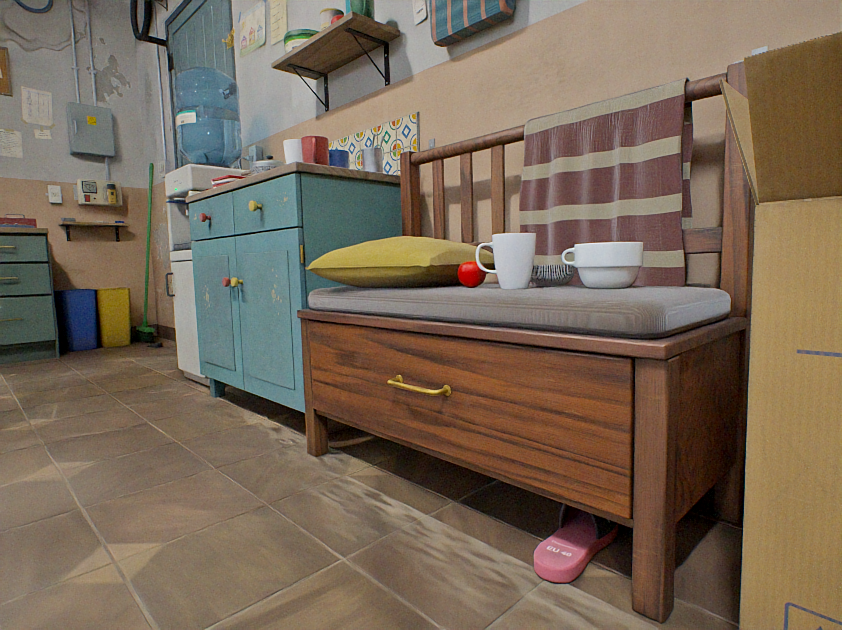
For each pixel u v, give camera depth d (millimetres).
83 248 3548
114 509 1089
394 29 1667
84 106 3427
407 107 1694
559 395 787
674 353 680
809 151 476
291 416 1733
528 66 1346
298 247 1386
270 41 2304
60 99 3413
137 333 3717
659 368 675
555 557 823
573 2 1240
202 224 1864
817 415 509
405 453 1373
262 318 1571
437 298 979
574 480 781
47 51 3351
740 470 952
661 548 694
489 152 1464
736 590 772
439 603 760
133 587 819
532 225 1231
